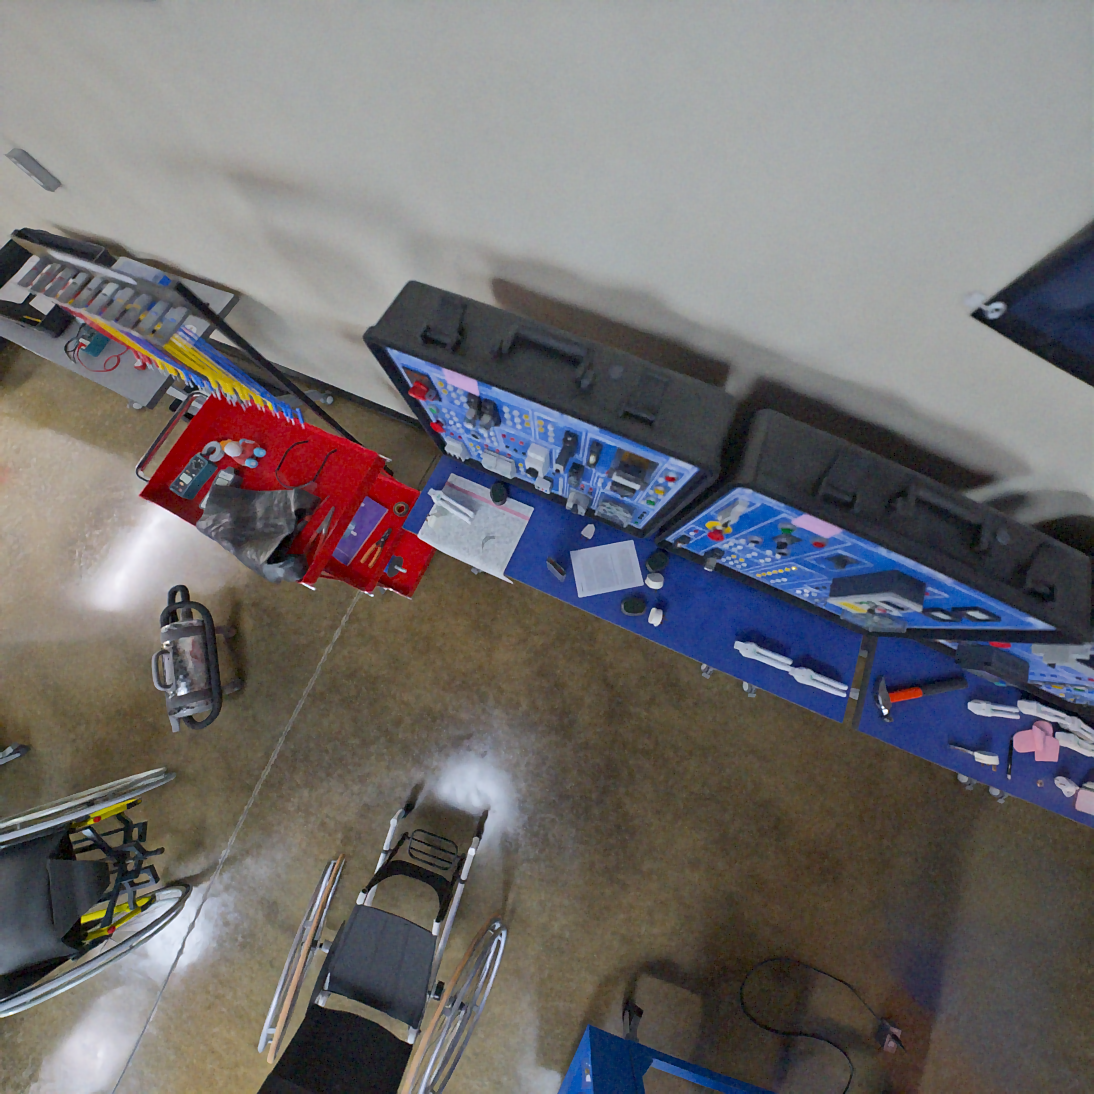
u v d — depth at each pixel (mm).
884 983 1293
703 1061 1233
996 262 377
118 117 676
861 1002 1277
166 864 1388
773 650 931
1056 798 825
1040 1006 1242
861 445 751
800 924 1363
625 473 599
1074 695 802
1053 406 483
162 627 1402
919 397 588
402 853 1430
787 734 1556
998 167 307
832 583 719
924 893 1381
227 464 1001
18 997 813
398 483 1287
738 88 349
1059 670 723
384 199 673
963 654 830
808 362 632
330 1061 862
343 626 1661
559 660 1633
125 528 1772
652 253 573
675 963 1332
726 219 481
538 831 1459
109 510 1797
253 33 452
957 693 900
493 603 1694
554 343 549
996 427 563
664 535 885
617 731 1560
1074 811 815
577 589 967
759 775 1514
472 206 620
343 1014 985
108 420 1939
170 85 569
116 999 1237
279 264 1019
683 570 983
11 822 948
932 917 1354
